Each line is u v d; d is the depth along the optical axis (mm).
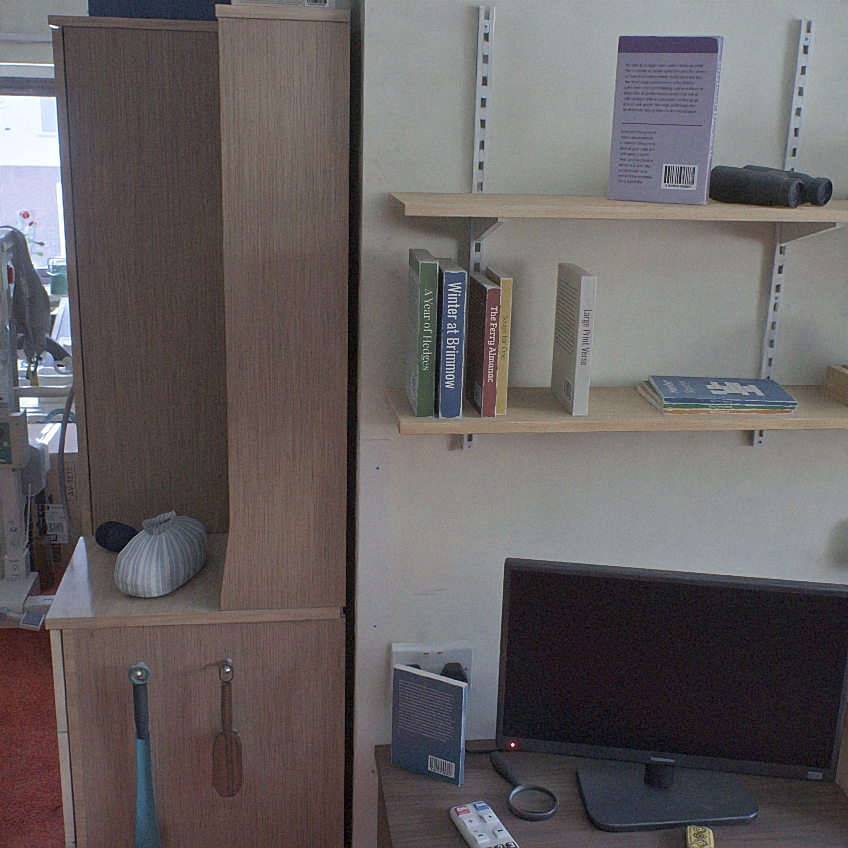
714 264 1841
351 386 2024
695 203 1640
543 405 1738
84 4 5373
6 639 3479
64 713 1935
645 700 1800
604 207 1570
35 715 3056
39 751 2888
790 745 1785
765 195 1633
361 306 1783
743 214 1601
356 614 1935
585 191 1777
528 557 1943
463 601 1949
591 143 1757
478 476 1888
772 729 1782
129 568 1935
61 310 5349
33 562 3700
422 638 1958
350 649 2133
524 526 1926
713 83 1589
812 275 1871
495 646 1983
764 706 1773
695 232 1821
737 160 1798
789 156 1796
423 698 1856
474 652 1981
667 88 1617
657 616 1757
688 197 1642
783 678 1756
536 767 1925
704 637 1756
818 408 1768
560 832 1753
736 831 1768
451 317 1605
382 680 1967
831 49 1769
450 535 1911
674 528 1968
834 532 2016
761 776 1918
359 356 1834
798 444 1956
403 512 1887
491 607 1960
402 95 1696
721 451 1939
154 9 2041
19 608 3345
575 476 1913
